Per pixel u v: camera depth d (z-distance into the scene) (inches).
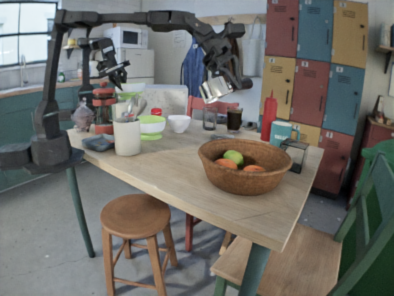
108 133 34.51
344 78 59.08
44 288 34.55
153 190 20.59
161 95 66.61
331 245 27.99
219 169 18.34
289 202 18.67
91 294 36.11
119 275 41.85
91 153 27.23
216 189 20.53
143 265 45.32
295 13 61.34
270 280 23.14
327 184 71.71
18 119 63.38
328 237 29.70
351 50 54.90
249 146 25.48
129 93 36.17
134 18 18.84
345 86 59.67
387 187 16.31
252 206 18.07
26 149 21.95
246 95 95.63
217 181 19.76
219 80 17.47
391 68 56.79
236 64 19.51
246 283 18.60
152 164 25.05
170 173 23.17
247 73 89.51
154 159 26.40
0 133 58.63
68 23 17.88
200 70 102.47
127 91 35.81
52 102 22.01
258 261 17.13
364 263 14.82
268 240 14.67
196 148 30.59
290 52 67.03
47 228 51.85
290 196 19.62
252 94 93.85
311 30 60.38
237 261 26.20
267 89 75.95
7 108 58.85
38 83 83.21
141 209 36.09
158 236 54.78
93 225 56.10
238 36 21.32
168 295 38.49
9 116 60.19
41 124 20.90
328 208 67.71
